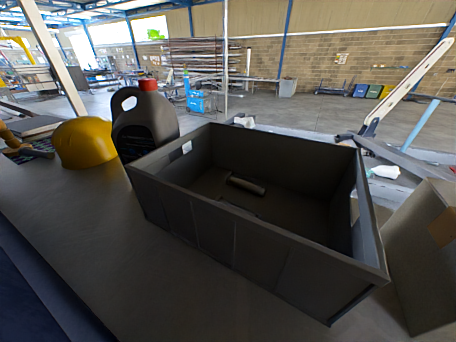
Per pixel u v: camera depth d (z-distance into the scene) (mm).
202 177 554
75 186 533
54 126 919
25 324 217
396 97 1781
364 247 199
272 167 490
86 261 336
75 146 581
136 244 365
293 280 233
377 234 190
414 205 300
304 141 407
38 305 265
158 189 299
